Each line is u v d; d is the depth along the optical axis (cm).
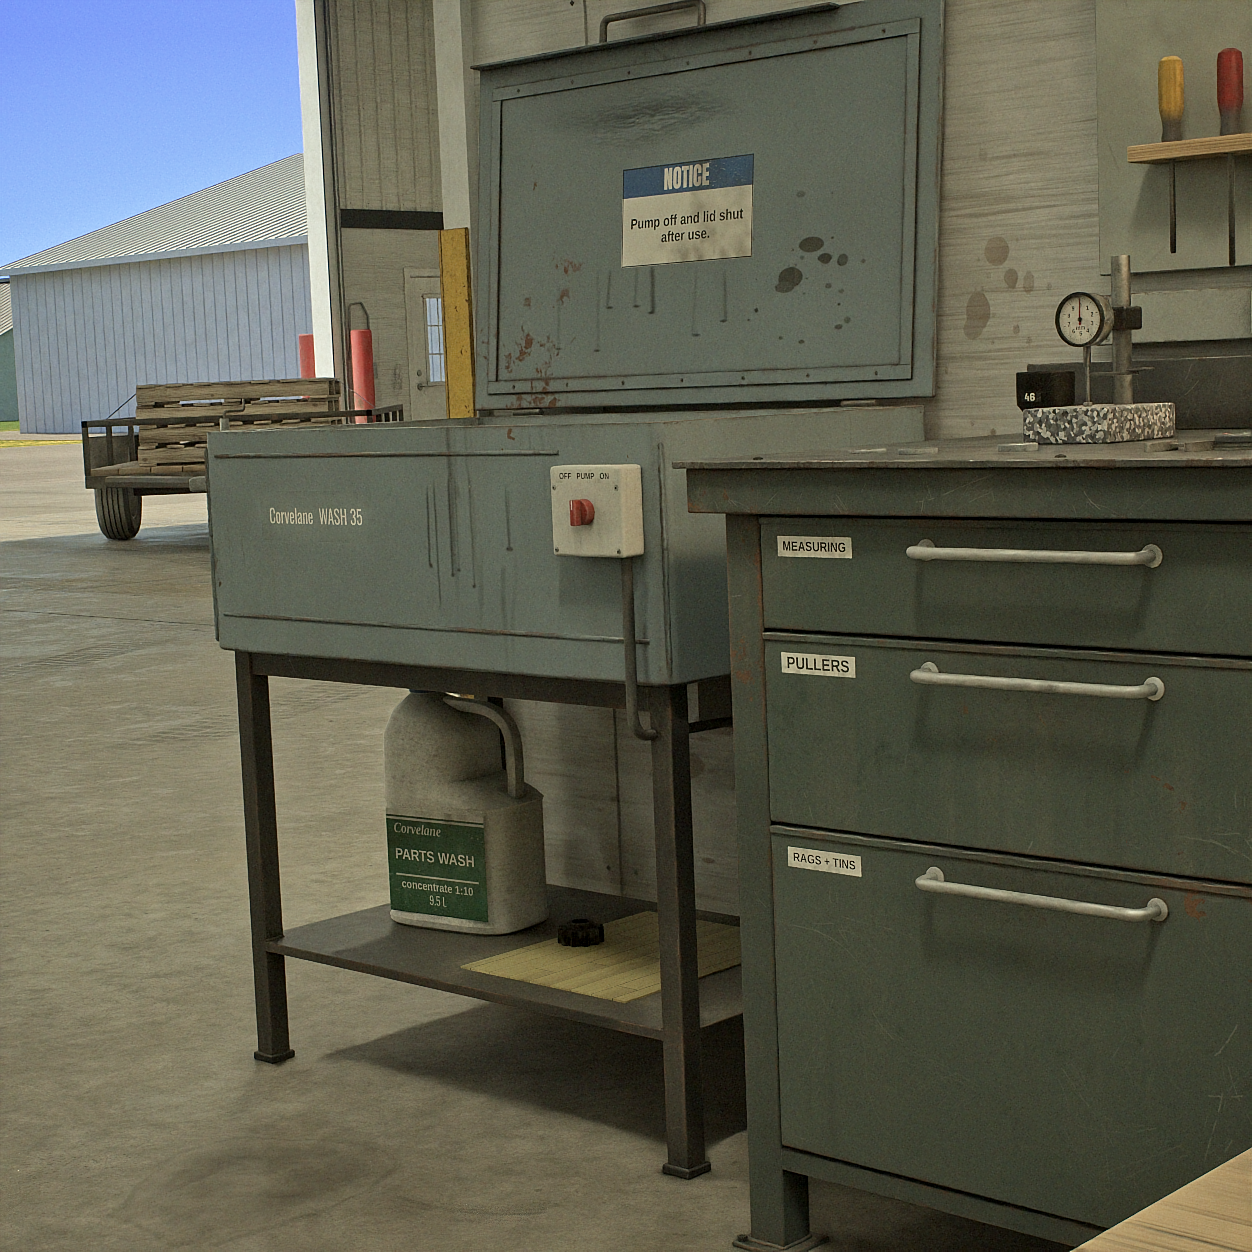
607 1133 301.2
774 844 251.3
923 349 310.5
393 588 305.9
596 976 308.6
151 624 998.9
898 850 239.7
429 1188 283.3
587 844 374.0
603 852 371.7
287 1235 269.5
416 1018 359.7
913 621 235.2
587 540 274.7
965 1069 236.8
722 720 290.5
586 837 374.0
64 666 854.6
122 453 1565.9
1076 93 297.4
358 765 603.2
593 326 352.6
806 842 248.1
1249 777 211.0
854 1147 248.1
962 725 232.4
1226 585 210.5
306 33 2182.9
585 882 375.3
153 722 698.2
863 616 239.5
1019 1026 231.6
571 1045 341.7
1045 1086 230.2
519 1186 282.7
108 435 1487.3
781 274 327.0
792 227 325.5
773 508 243.1
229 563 329.8
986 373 311.5
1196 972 217.0
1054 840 226.3
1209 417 284.4
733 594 251.9
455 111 373.2
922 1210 269.2
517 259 363.7
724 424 278.7
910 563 234.6
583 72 353.0
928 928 238.1
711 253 335.9
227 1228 272.6
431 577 300.5
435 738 335.8
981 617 229.4
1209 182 283.3
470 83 372.4
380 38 2233.0
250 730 333.9
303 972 391.0
